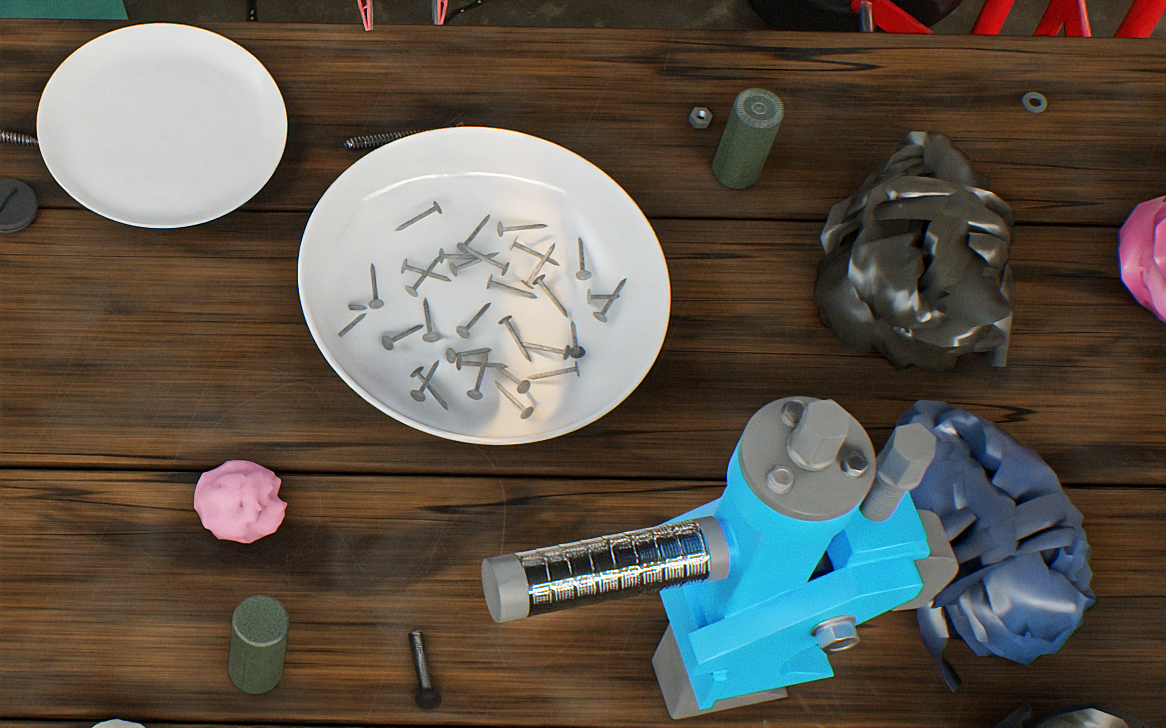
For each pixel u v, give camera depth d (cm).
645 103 159.3
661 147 157.4
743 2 264.9
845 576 120.4
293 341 149.9
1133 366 148.5
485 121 158.6
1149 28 206.1
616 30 162.4
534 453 145.7
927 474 137.7
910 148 149.2
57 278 152.5
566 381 147.1
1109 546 142.2
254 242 153.8
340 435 146.5
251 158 156.3
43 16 263.0
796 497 112.1
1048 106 158.9
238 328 150.5
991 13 247.6
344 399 147.8
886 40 161.9
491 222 153.2
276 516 141.5
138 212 154.0
